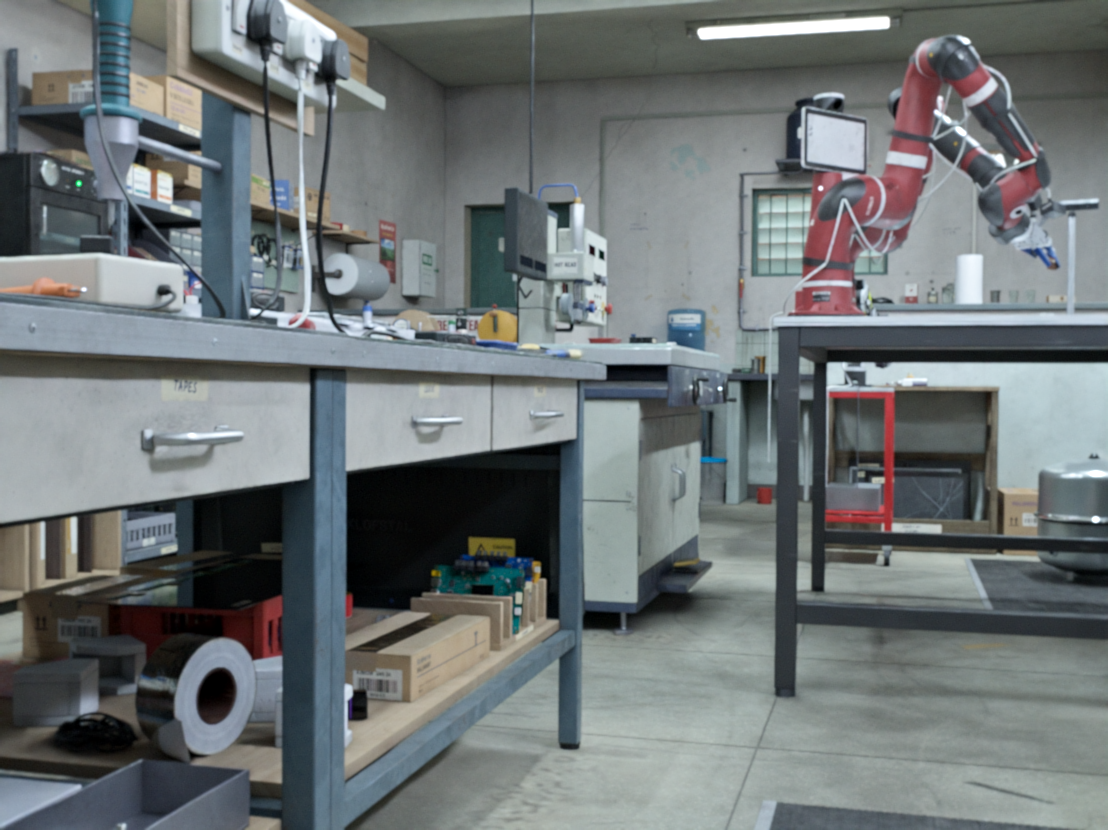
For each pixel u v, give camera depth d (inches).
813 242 136.76
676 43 314.16
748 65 334.75
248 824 52.62
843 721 109.97
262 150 257.47
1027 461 236.51
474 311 263.06
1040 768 96.60
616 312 349.29
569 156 351.93
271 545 109.50
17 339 33.43
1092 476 188.04
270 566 92.36
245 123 54.40
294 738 53.43
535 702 115.80
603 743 102.50
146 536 188.20
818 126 136.46
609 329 349.88
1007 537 174.85
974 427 238.83
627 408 146.72
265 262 252.59
